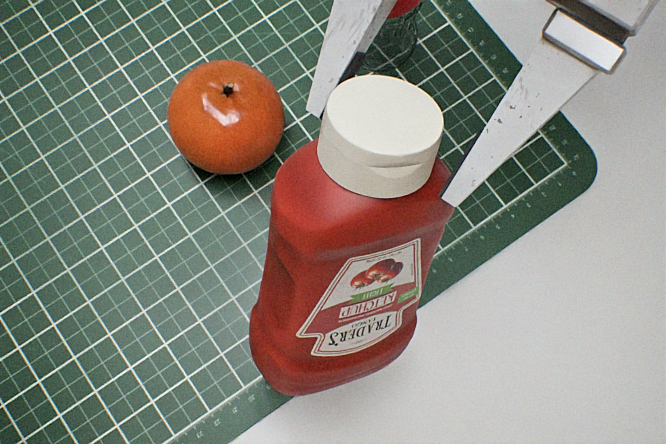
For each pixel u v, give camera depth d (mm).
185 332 600
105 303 606
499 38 657
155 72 652
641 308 606
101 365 595
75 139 638
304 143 636
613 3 342
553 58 364
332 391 592
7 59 655
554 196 624
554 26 358
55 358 596
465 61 652
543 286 610
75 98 646
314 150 398
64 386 591
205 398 589
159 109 644
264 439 584
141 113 643
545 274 612
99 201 625
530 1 668
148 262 613
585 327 603
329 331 444
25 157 635
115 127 640
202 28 661
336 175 383
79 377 593
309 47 656
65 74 652
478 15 662
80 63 654
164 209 624
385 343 475
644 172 632
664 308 606
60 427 584
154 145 636
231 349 597
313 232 387
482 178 384
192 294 607
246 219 621
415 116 383
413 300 463
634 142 638
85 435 583
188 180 629
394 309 457
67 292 608
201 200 625
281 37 658
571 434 584
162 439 582
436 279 609
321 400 591
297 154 403
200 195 626
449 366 596
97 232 619
